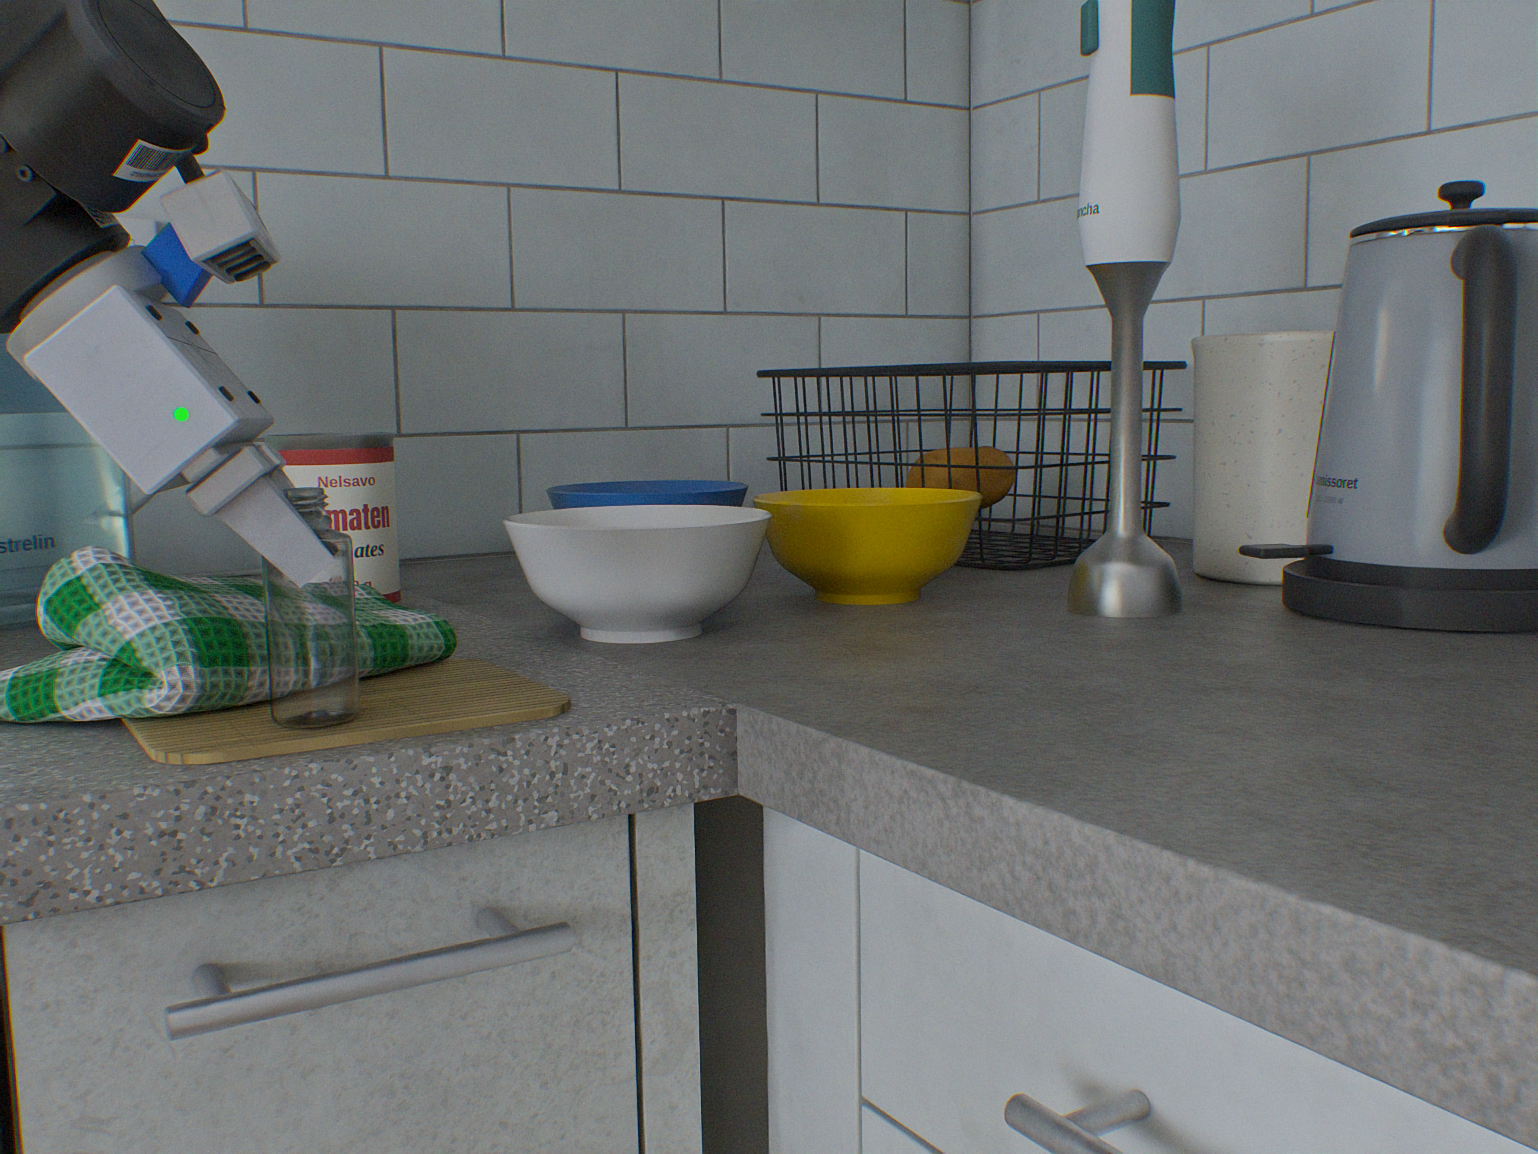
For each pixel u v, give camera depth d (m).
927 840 0.505
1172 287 1.212
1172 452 1.226
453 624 0.845
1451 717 0.566
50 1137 0.528
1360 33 1.041
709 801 0.789
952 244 1.417
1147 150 0.802
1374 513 0.787
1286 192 1.107
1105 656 0.709
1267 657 0.699
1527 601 0.746
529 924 0.619
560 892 0.625
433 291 1.157
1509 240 0.705
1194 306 1.193
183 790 0.502
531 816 0.571
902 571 0.873
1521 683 0.628
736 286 1.298
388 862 0.584
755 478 1.328
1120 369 0.836
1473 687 0.621
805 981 0.678
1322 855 0.402
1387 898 0.368
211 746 0.536
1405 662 0.680
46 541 0.863
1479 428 0.698
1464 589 0.762
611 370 1.244
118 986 0.535
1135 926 0.421
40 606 0.606
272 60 1.077
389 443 0.873
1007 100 1.369
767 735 0.594
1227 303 1.164
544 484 1.222
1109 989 0.502
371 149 1.121
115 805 0.491
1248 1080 0.452
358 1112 0.587
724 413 1.305
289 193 1.093
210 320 1.073
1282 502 0.936
